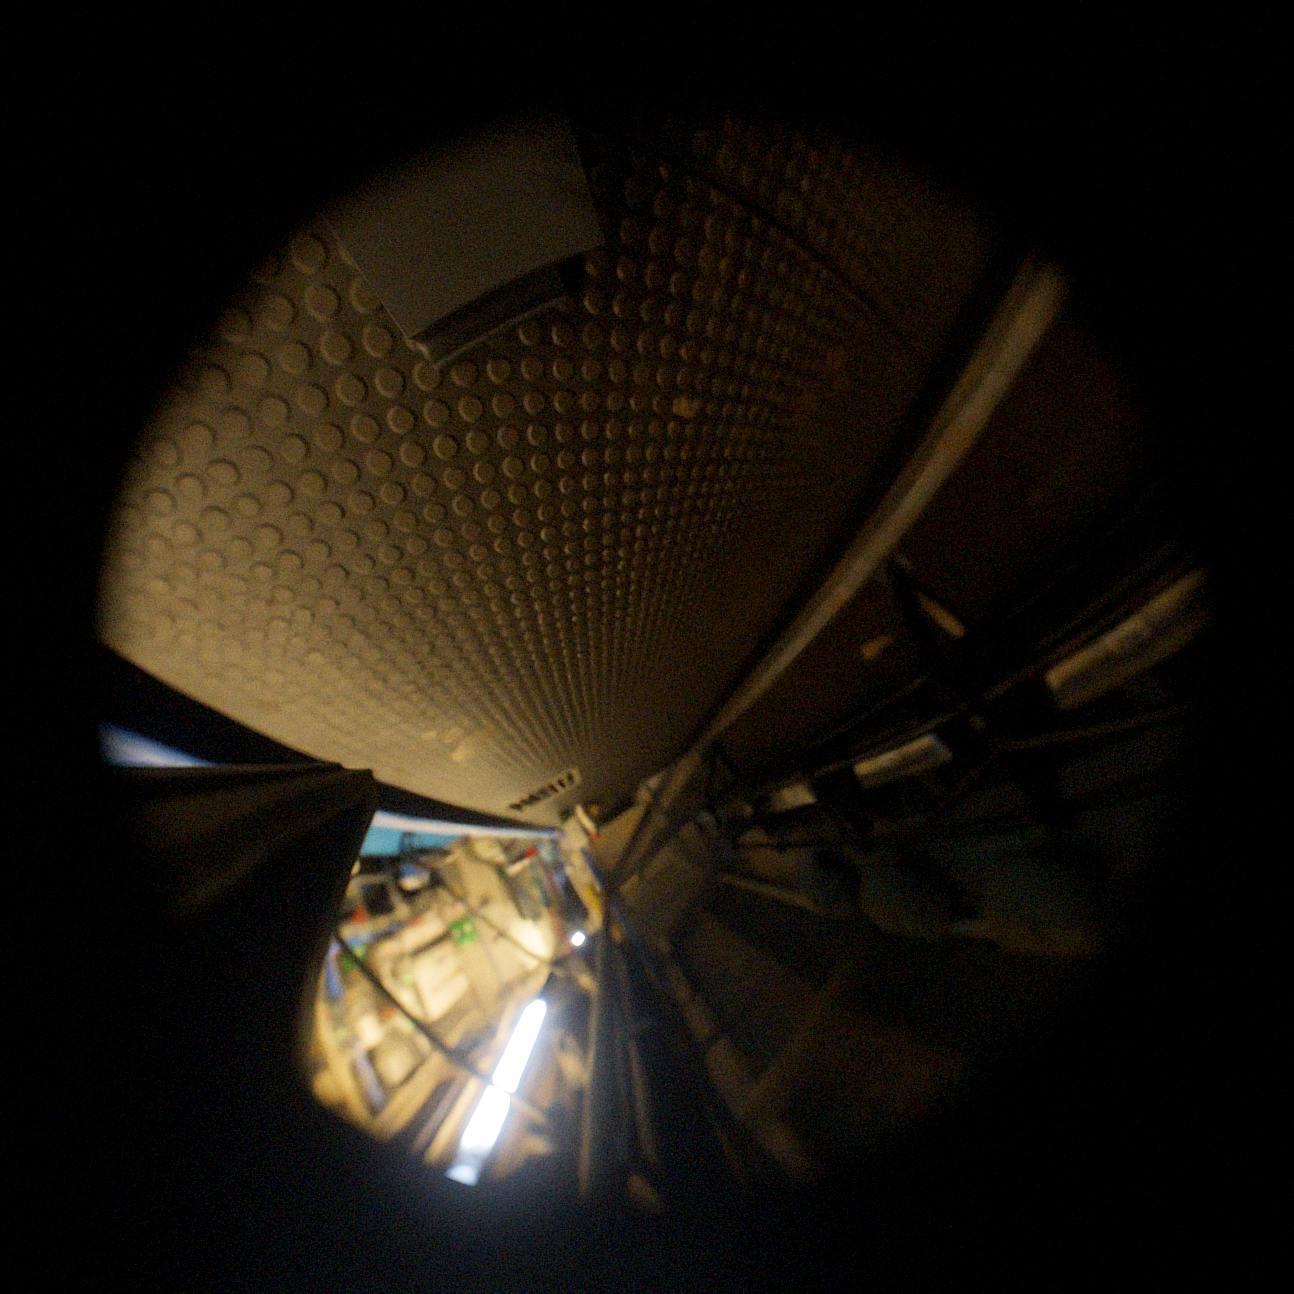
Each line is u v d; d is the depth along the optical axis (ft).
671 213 0.370
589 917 21.967
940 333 1.056
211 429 0.227
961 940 3.157
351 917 6.230
